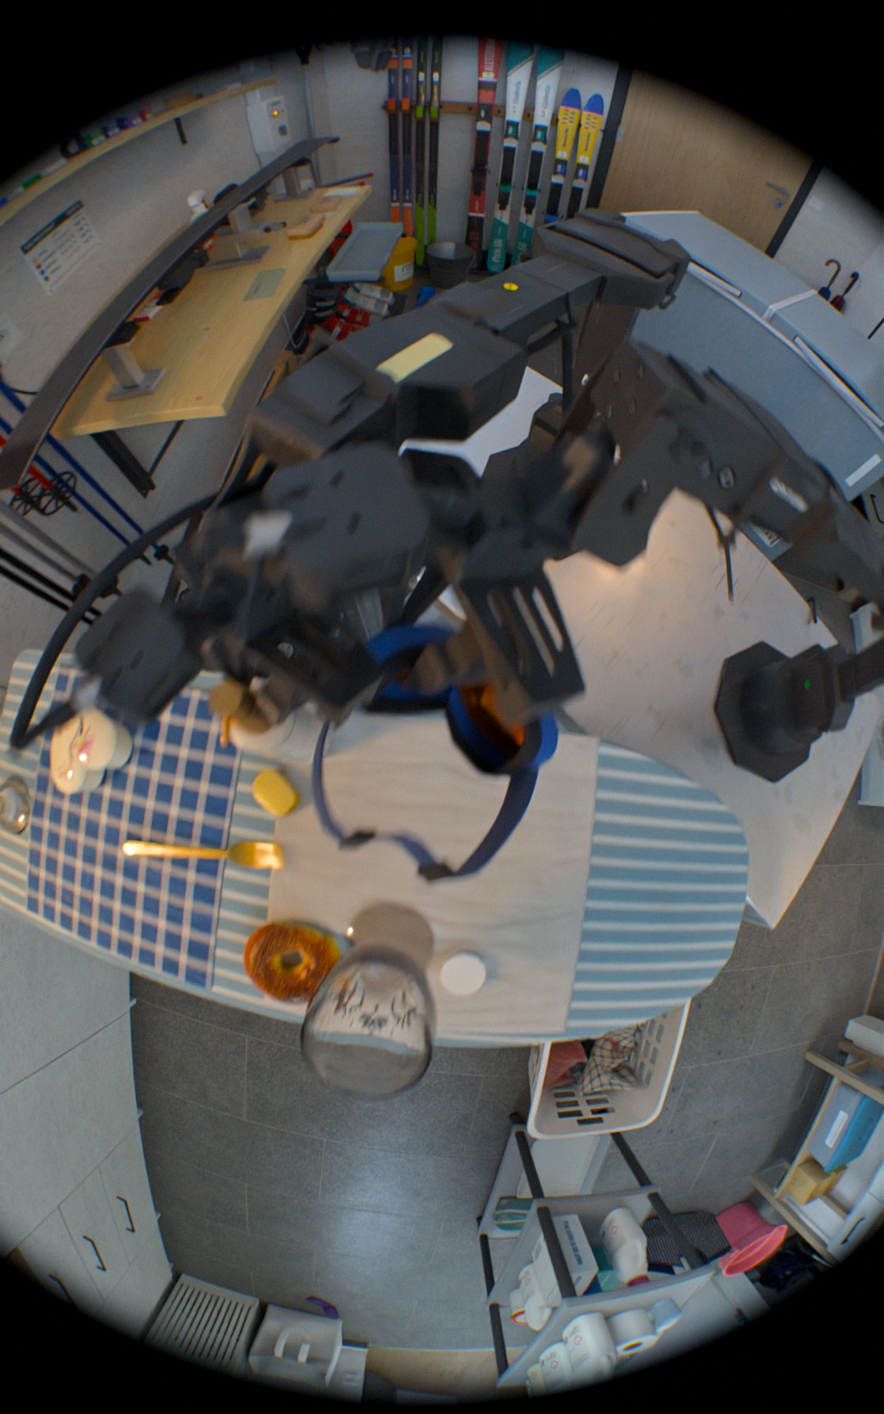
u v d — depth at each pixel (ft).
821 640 2.023
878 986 3.829
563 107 2.230
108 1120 2.895
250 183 1.797
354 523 0.455
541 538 0.581
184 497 4.027
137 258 1.971
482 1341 2.756
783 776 1.874
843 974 3.908
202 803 1.571
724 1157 3.502
